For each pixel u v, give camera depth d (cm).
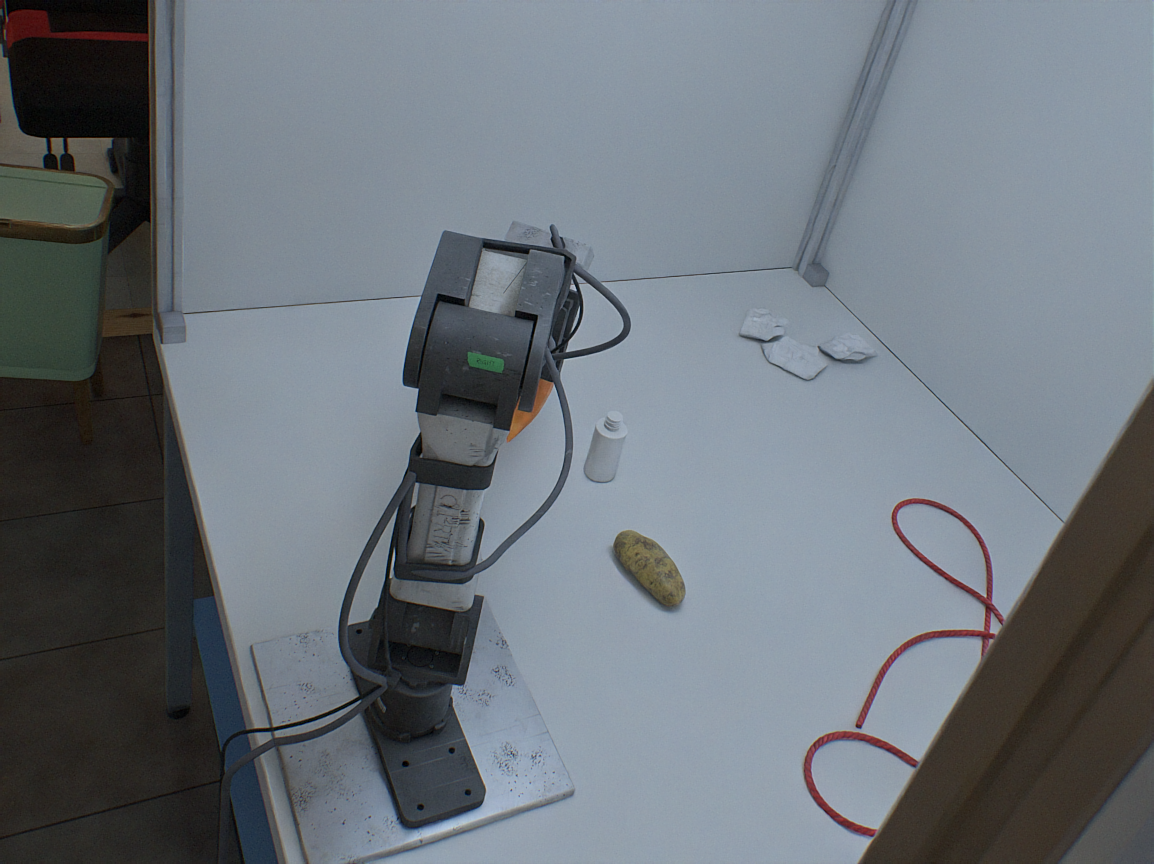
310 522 111.5
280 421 122.7
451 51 130.1
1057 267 137.6
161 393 229.3
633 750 98.1
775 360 154.0
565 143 145.2
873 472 139.5
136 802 158.5
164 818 157.5
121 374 231.3
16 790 156.0
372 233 139.9
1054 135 136.4
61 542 192.7
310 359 132.8
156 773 162.6
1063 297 137.2
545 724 97.3
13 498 198.3
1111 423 132.6
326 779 88.3
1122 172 128.5
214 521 108.8
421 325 72.9
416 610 87.3
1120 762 17.2
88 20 250.8
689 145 155.0
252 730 89.2
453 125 136.1
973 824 21.0
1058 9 134.4
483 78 134.1
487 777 91.7
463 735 93.2
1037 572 18.4
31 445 209.5
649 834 91.8
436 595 85.5
